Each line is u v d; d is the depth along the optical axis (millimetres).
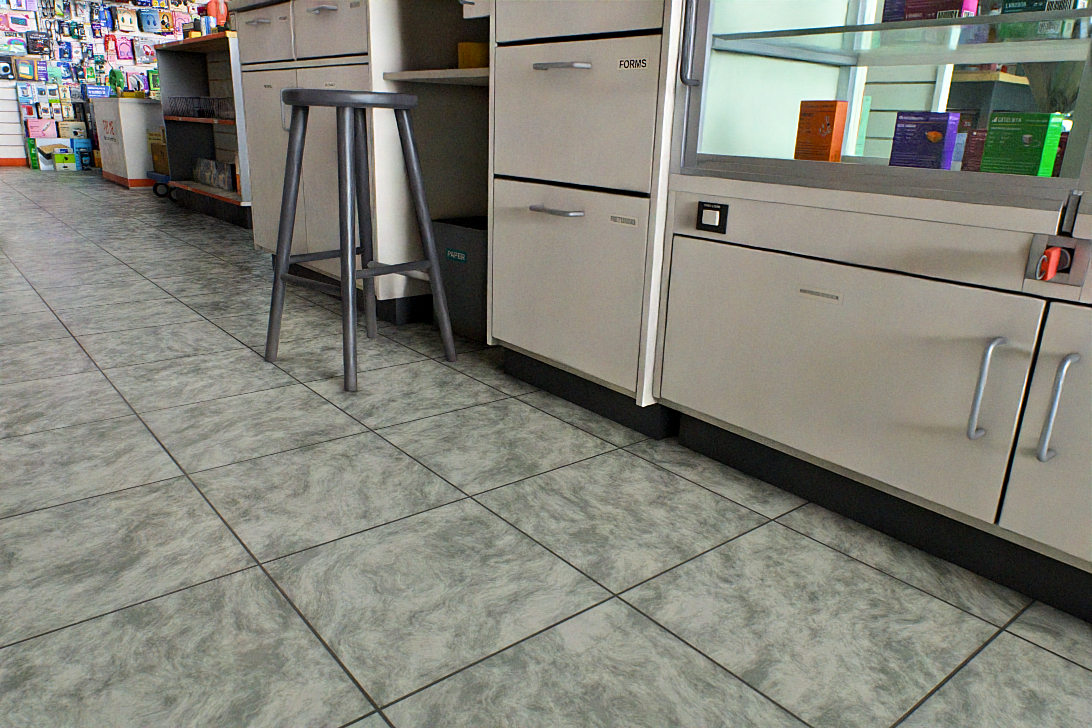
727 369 1282
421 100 2092
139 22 8407
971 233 953
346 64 2101
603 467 1359
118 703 785
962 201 954
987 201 932
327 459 1353
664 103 1264
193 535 1098
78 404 1560
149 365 1809
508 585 1006
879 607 987
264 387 1692
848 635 931
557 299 1562
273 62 2712
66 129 6928
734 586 1022
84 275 2731
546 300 1590
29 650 857
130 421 1486
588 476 1323
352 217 1637
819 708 812
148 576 999
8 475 1255
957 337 986
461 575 1025
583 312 1507
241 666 843
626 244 1385
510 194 1623
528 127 1541
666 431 1489
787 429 1210
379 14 1959
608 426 1543
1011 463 974
